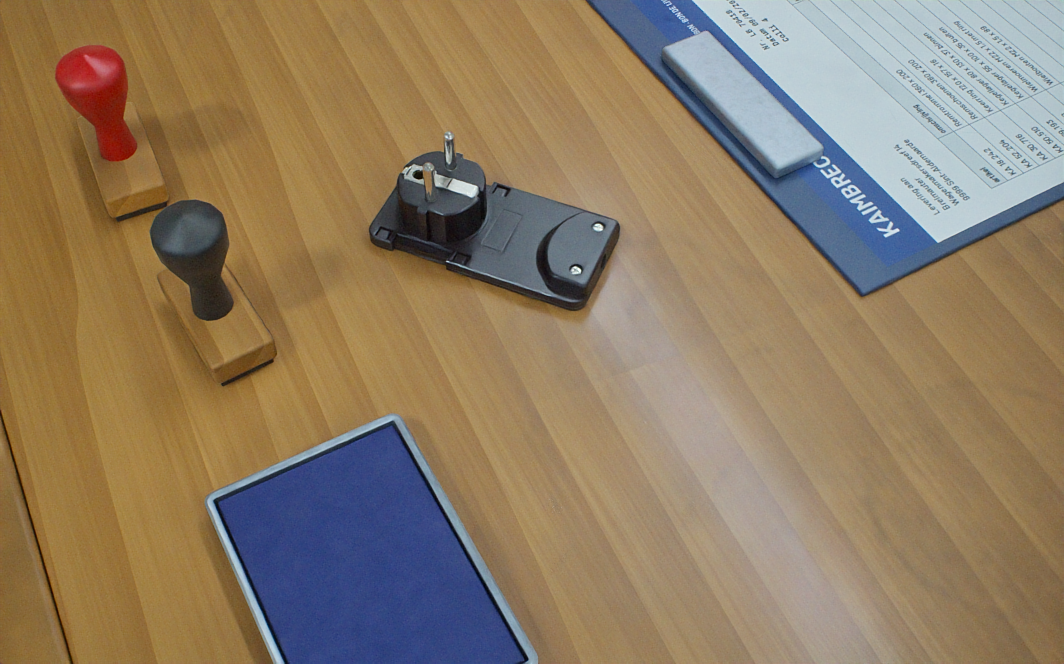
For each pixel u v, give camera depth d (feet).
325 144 1.814
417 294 1.643
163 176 1.780
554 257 1.623
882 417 1.518
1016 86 1.850
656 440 1.503
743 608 1.371
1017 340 1.584
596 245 1.634
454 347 1.590
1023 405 1.525
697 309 1.622
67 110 1.865
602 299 1.634
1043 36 1.917
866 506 1.445
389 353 1.586
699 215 1.720
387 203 1.711
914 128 1.800
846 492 1.456
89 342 1.604
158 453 1.502
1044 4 1.962
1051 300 1.622
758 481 1.467
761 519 1.437
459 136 1.820
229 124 1.842
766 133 1.763
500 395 1.545
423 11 1.991
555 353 1.583
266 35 1.961
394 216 1.696
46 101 1.877
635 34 1.935
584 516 1.442
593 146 1.803
